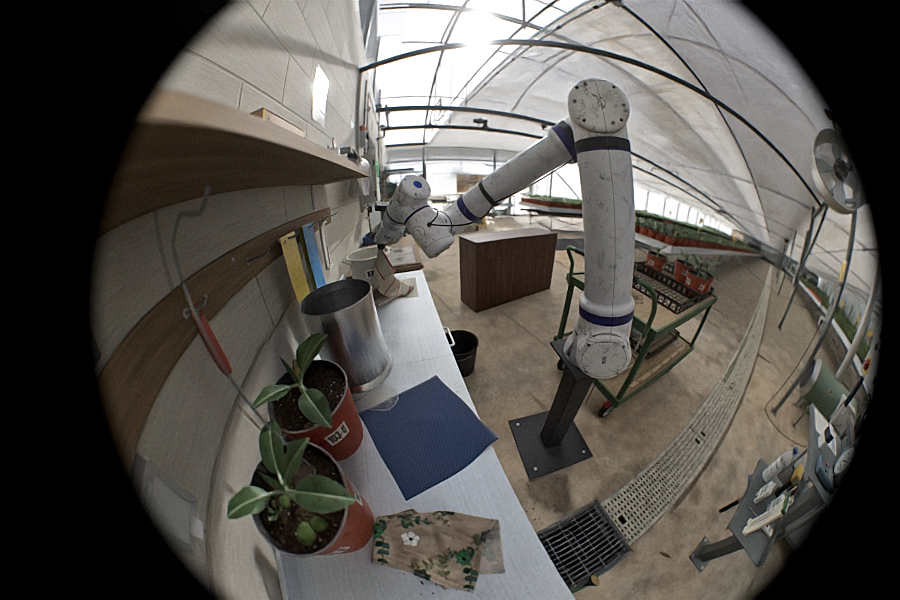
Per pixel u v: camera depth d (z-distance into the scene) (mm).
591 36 781
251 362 302
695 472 801
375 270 888
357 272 919
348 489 208
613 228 427
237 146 87
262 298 380
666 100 1364
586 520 881
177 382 94
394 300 970
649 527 618
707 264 1189
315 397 295
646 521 657
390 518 260
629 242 438
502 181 612
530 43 939
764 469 264
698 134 1788
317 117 606
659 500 740
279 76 230
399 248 1654
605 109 300
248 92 152
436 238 634
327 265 785
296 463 165
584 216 478
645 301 1125
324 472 223
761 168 1348
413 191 576
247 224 309
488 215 8867
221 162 93
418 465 380
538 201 6493
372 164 1732
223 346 222
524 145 6439
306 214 667
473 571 197
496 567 204
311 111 533
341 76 751
